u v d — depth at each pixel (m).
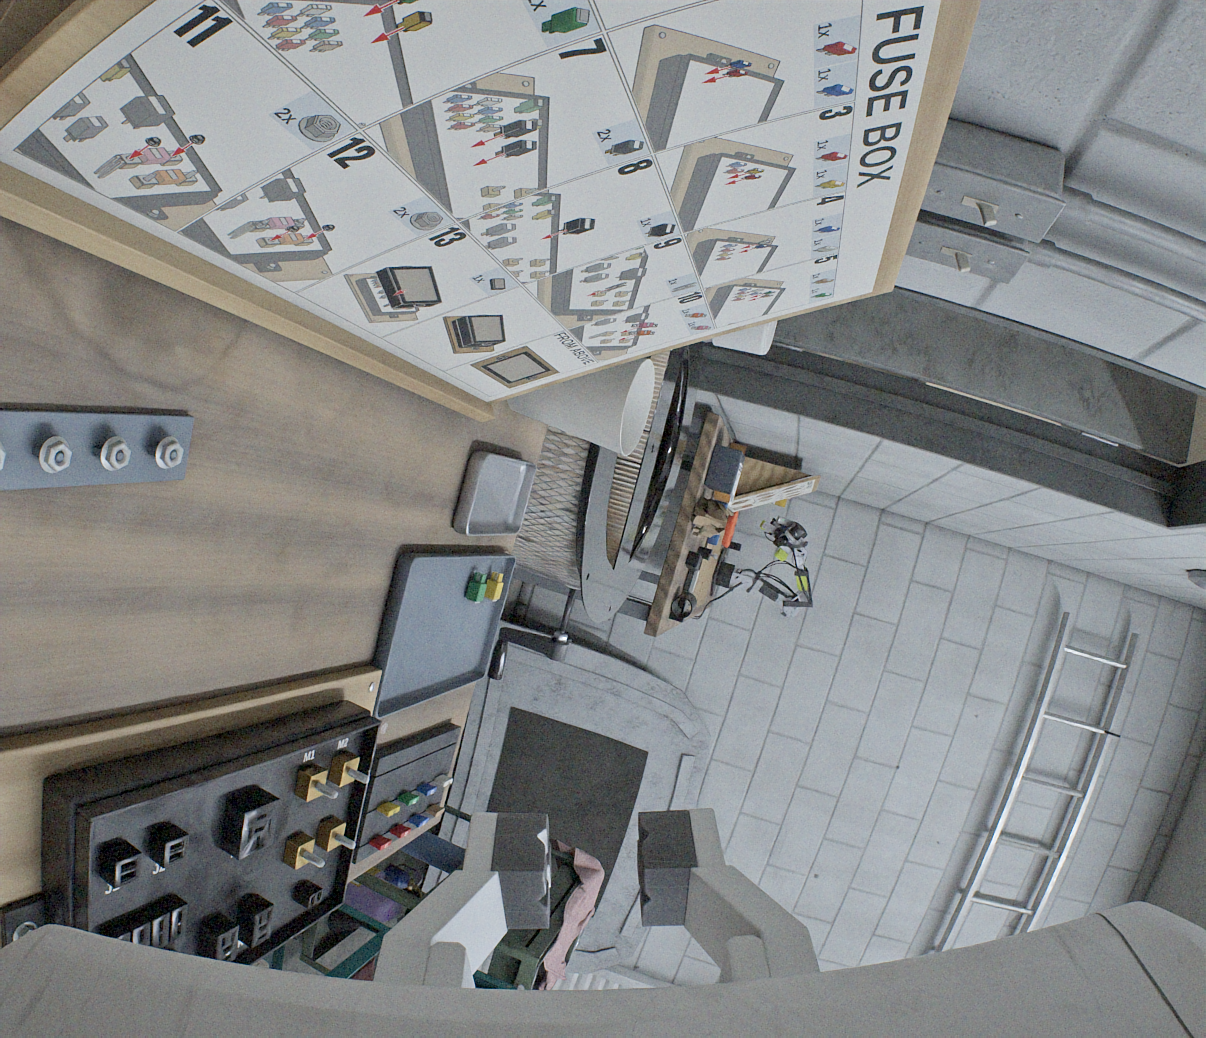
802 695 3.101
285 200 0.245
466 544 0.638
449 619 0.641
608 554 1.306
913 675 2.986
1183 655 2.658
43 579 0.242
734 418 1.970
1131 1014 0.071
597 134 0.256
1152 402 1.386
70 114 0.160
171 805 0.296
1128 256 0.496
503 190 0.281
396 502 0.507
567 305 0.415
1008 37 0.327
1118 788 2.697
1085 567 2.681
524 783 3.155
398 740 0.606
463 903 0.111
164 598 0.314
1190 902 2.236
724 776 3.161
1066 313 0.651
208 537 0.335
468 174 0.263
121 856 0.256
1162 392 1.378
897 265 0.451
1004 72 0.358
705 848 0.124
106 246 0.214
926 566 3.002
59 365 0.226
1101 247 0.503
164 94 0.169
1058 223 0.500
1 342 0.198
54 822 0.237
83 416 0.240
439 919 0.107
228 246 0.261
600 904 3.163
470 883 0.115
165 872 0.297
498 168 0.264
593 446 0.968
